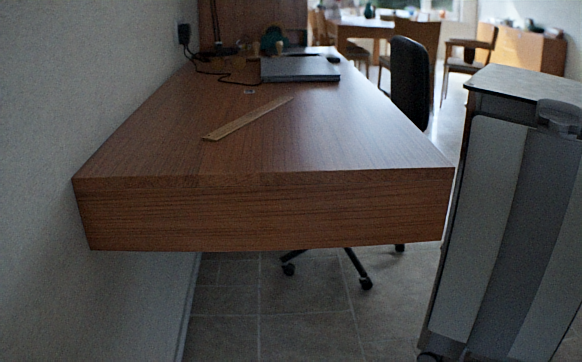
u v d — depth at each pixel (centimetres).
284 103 93.8
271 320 137.6
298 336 130.6
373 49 572.1
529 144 66.3
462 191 78.8
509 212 74.1
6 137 40.6
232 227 64.3
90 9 63.3
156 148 69.7
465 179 77.6
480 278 82.7
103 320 67.1
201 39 179.6
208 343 126.6
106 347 66.4
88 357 58.1
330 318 138.3
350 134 75.2
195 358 120.2
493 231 77.5
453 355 106.5
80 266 60.5
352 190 62.8
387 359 119.8
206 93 104.7
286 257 157.5
